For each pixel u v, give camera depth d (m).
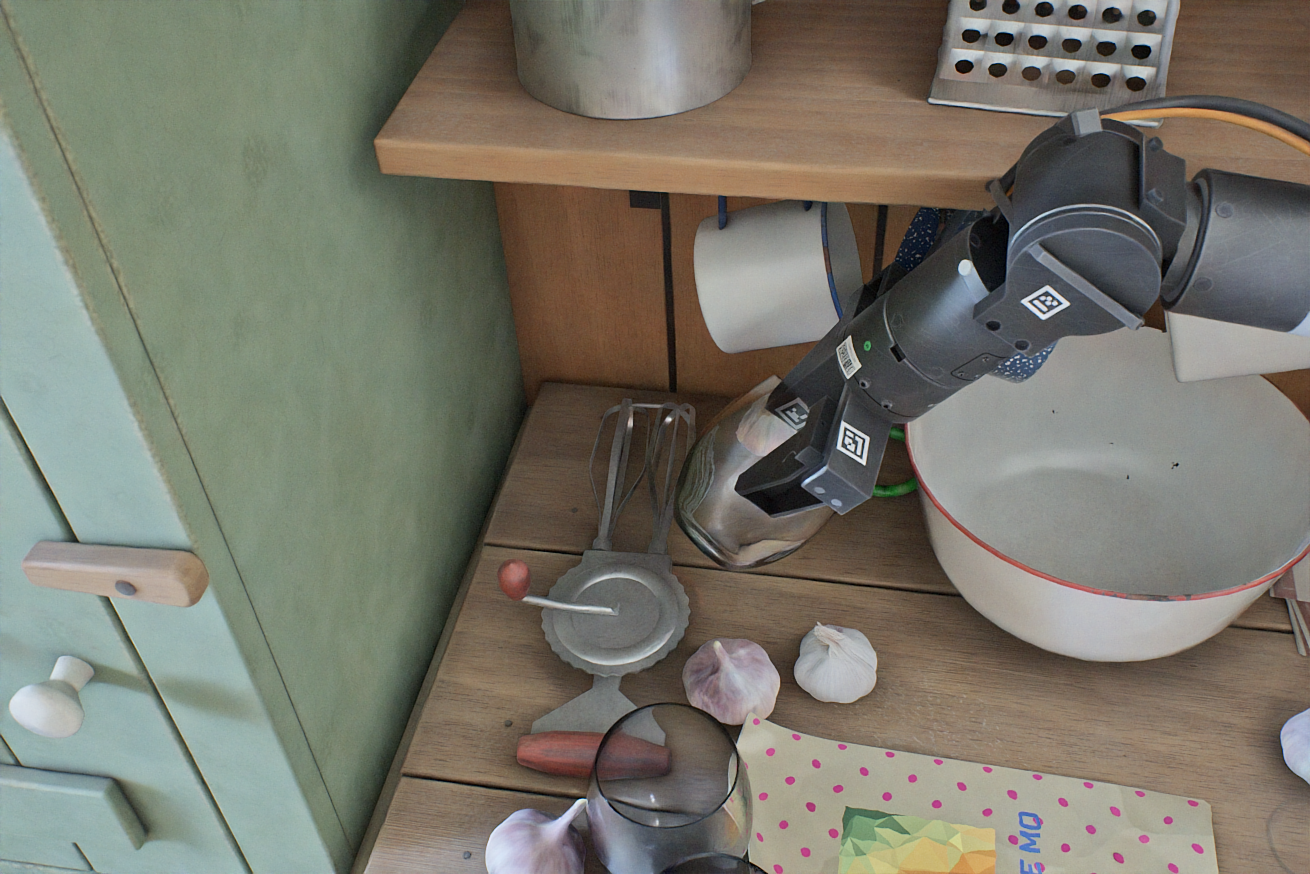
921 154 0.591
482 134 0.622
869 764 0.736
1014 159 0.585
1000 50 0.600
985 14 0.592
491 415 0.935
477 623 0.828
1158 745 0.742
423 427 0.791
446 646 0.817
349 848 0.734
